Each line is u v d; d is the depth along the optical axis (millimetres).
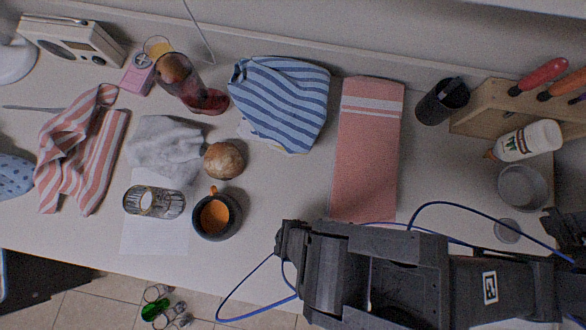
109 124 618
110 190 611
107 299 1395
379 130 552
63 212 600
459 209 595
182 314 1375
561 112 497
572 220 361
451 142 633
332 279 196
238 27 596
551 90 470
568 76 440
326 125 646
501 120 630
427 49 545
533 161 620
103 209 601
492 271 207
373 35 538
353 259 199
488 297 198
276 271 566
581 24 425
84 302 1393
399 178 613
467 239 579
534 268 257
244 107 573
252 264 570
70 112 592
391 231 176
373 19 498
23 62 669
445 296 158
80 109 603
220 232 525
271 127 565
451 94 605
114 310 1382
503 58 528
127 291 1404
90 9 613
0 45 676
